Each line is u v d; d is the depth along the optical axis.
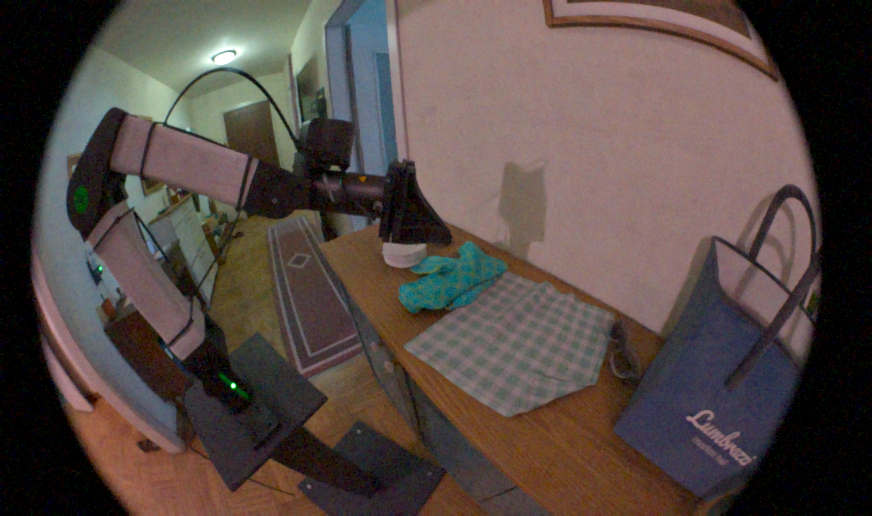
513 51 0.414
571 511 0.144
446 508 0.634
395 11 0.612
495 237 0.703
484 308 0.486
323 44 1.229
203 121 2.626
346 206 0.298
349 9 0.959
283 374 0.340
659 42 0.165
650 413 0.166
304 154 0.251
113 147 0.072
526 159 0.522
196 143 0.157
